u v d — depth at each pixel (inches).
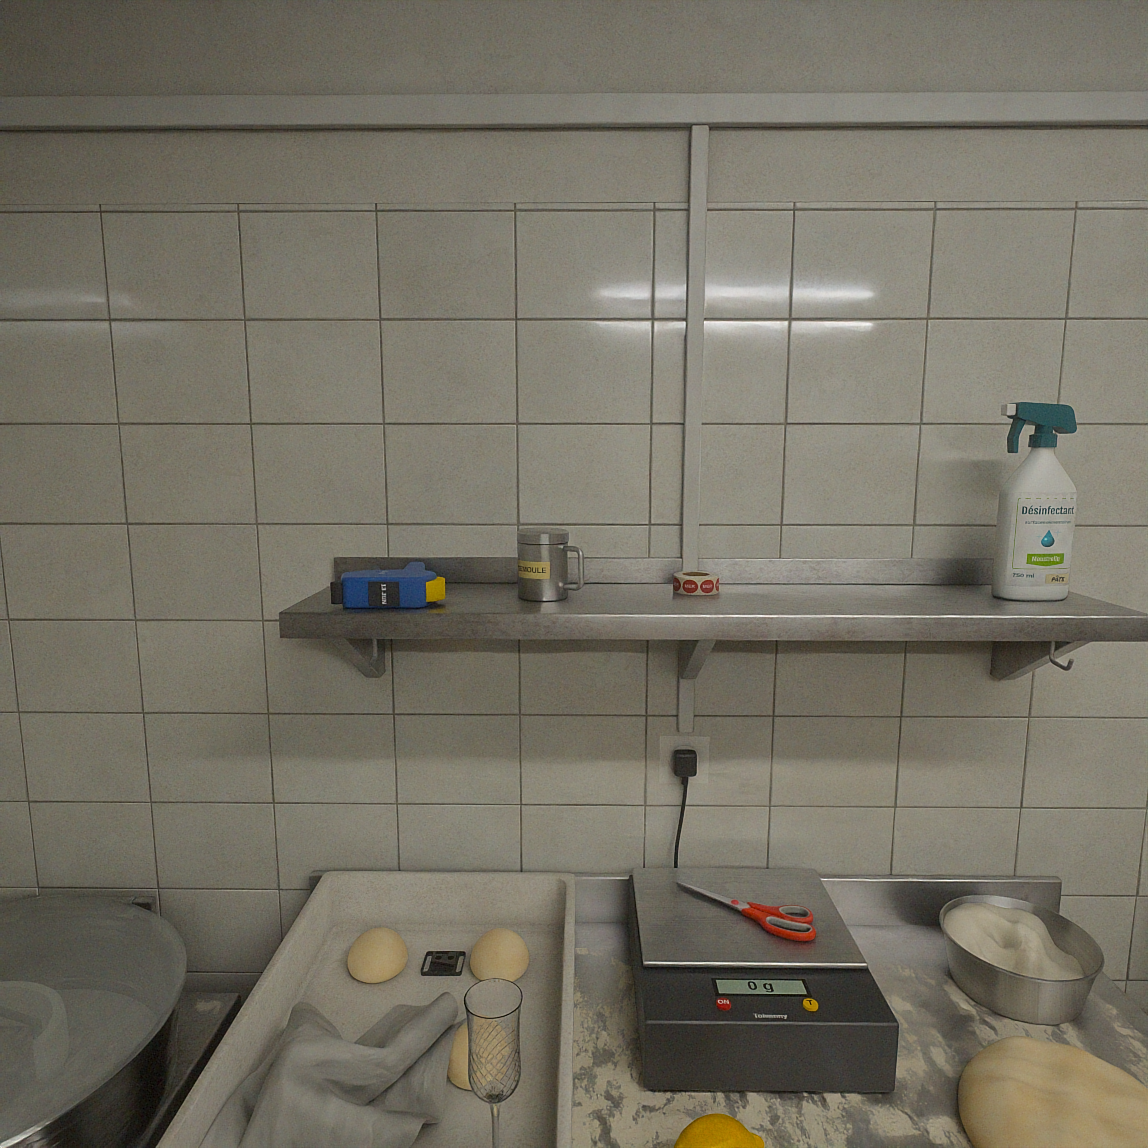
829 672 49.08
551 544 41.68
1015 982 41.21
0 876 51.89
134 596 48.92
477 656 49.22
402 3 43.61
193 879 51.74
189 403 47.07
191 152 44.93
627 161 44.71
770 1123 35.58
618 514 47.76
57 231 45.67
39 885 51.95
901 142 44.37
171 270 45.93
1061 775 49.92
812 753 49.90
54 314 46.39
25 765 50.71
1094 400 46.38
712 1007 37.47
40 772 50.75
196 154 44.94
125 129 44.67
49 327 46.52
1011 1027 41.50
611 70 43.99
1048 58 43.62
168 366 46.76
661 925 43.17
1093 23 43.33
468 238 45.45
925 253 45.28
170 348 46.60
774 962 40.06
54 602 49.03
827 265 45.43
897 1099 36.90
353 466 47.53
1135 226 44.90
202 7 43.77
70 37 44.09
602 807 50.63
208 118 43.98
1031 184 44.62
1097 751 49.66
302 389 46.86
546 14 43.60
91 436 47.45
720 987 38.81
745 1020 36.62
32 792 50.96
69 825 51.28
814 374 46.36
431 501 47.78
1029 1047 36.74
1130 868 50.81
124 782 50.78
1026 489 41.55
